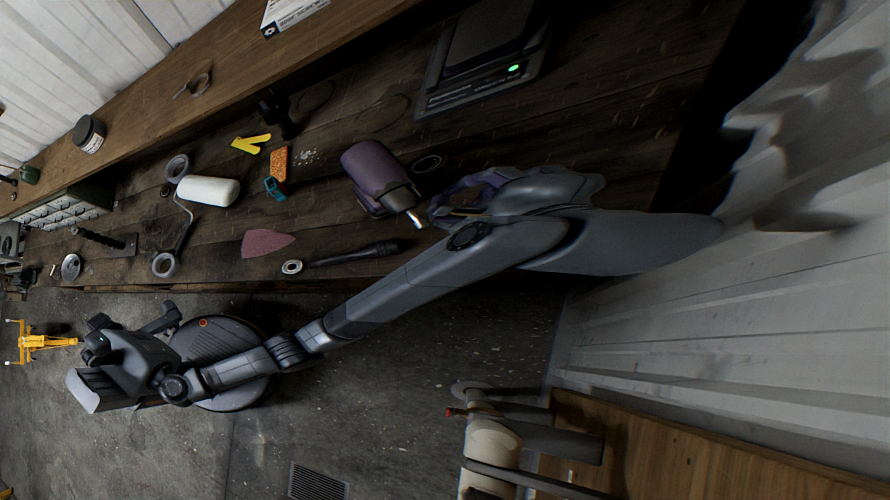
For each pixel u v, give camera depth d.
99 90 1.054
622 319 0.747
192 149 1.250
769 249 0.470
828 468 0.305
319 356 0.772
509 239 0.454
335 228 0.871
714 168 0.629
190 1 0.771
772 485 0.304
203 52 0.802
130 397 1.183
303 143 0.947
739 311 0.485
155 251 1.358
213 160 1.173
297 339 0.800
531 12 0.642
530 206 0.508
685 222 0.413
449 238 0.509
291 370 0.825
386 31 0.789
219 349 1.651
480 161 0.705
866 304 0.367
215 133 1.175
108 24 0.841
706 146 0.619
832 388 0.373
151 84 0.936
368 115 0.842
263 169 1.029
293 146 0.966
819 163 0.446
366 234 0.822
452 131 0.736
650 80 0.607
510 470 0.524
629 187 0.603
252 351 0.876
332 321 0.705
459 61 0.687
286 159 0.969
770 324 0.442
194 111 0.809
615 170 0.613
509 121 0.688
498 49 0.662
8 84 1.082
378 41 0.812
